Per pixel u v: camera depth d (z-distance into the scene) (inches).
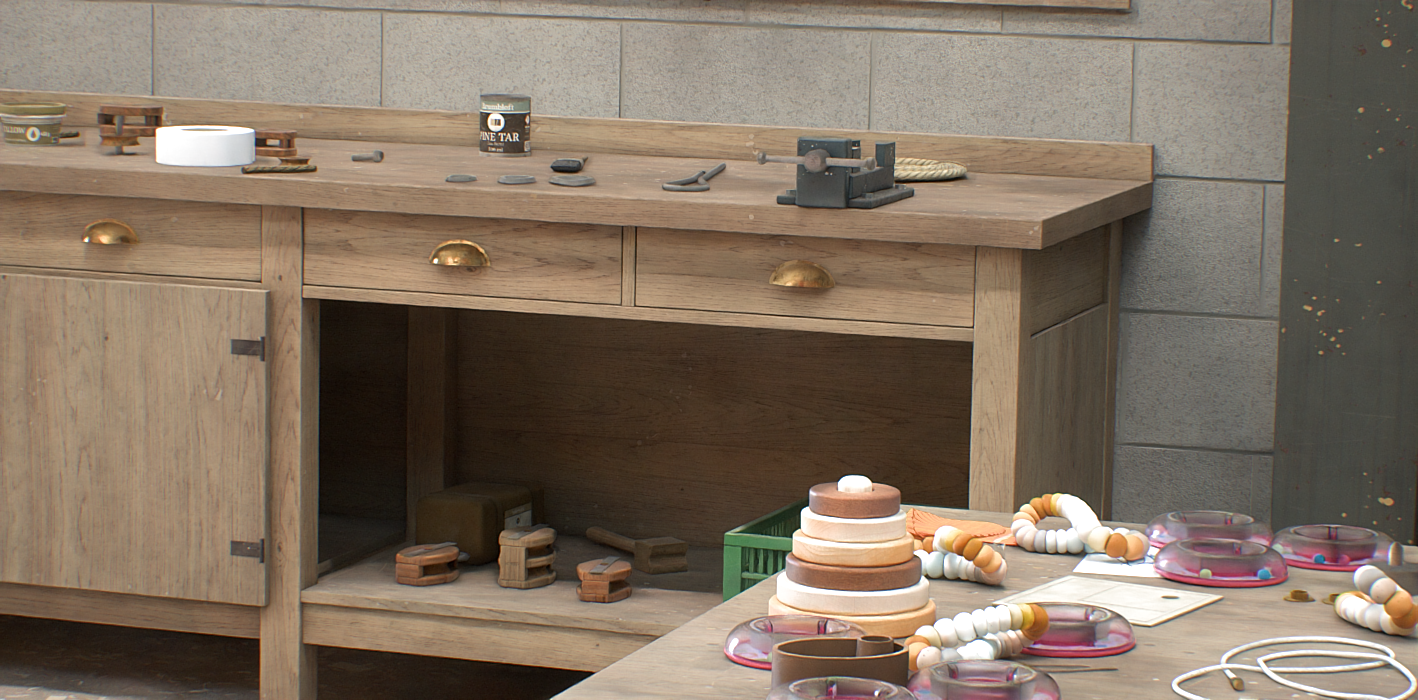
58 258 241.55
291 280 236.05
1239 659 120.22
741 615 125.37
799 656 113.20
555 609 234.56
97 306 239.97
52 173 238.96
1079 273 235.62
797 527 244.73
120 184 237.44
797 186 222.20
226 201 235.12
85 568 242.63
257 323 236.34
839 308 224.38
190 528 239.73
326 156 249.23
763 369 252.66
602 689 114.22
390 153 252.48
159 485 240.09
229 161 240.85
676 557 247.12
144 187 236.90
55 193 241.03
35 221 241.77
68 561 242.98
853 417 250.96
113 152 248.89
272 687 240.08
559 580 243.59
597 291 229.43
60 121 252.61
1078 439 236.57
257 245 236.71
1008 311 220.75
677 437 255.34
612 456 257.10
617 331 255.84
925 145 248.26
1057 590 130.01
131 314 239.23
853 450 251.25
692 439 254.99
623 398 256.30
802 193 222.14
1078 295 235.75
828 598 122.02
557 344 257.43
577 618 232.58
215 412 238.10
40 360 241.83
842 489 123.52
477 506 246.81
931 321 222.57
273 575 239.06
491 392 259.52
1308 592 129.77
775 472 253.29
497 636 234.89
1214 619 126.30
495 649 235.05
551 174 239.70
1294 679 117.53
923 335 222.84
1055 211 222.61
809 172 221.83
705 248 226.74
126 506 241.07
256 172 236.08
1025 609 117.97
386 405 262.31
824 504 122.84
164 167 238.99
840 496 122.55
